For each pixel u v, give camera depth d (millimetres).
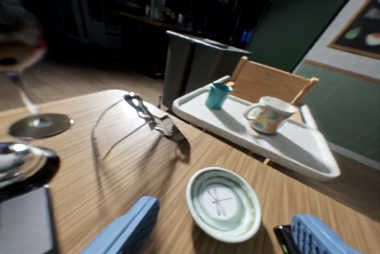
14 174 142
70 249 126
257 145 305
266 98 378
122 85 1955
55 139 215
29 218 125
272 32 1634
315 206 221
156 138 266
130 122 287
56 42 2879
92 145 221
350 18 1216
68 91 1543
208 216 166
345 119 1573
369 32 1203
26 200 135
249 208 181
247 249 156
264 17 1605
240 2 3237
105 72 2191
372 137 1532
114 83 1951
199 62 1025
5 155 140
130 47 2292
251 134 359
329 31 1321
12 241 112
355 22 1214
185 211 173
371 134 1524
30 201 135
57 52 2431
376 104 1396
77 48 2865
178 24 2126
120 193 173
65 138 221
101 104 315
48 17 3486
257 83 738
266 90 735
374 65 1285
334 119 1622
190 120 354
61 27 3416
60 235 132
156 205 82
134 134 262
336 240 56
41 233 119
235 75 763
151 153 234
